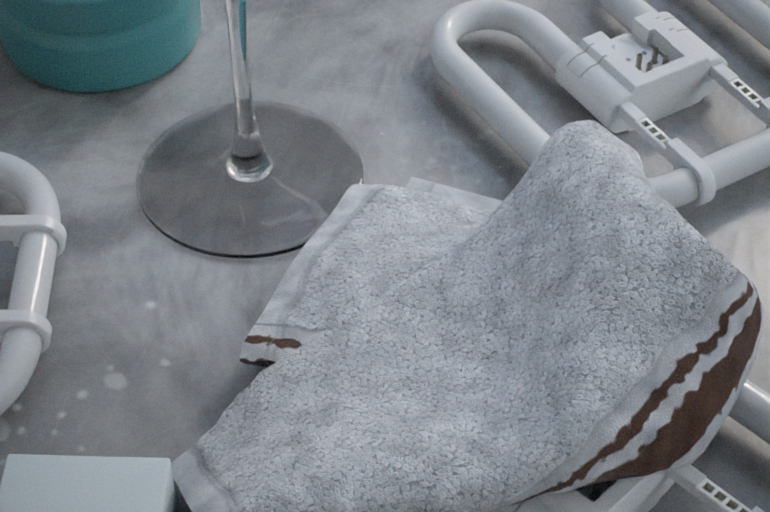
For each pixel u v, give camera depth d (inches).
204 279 22.14
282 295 21.12
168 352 21.20
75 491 18.50
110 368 21.00
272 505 17.85
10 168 22.72
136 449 20.06
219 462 18.94
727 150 22.97
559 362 17.97
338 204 22.65
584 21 26.27
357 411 18.67
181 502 19.49
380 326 19.61
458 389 18.69
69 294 21.94
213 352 21.20
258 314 21.68
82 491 18.50
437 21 25.20
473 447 17.83
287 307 20.85
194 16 25.38
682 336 17.96
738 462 19.91
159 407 20.54
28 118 24.56
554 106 24.74
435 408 18.47
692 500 19.50
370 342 19.48
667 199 22.48
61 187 23.46
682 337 17.96
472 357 19.02
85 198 23.30
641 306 17.94
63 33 24.25
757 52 25.68
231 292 21.97
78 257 22.45
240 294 21.94
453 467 17.68
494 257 19.70
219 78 25.24
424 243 21.23
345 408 18.75
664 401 17.91
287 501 17.83
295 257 22.44
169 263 22.36
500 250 19.71
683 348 17.97
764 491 19.59
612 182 18.93
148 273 22.22
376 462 17.87
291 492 17.87
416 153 23.98
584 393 17.64
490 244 19.83
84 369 20.99
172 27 24.79
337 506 17.67
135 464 18.77
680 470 18.94
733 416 19.89
